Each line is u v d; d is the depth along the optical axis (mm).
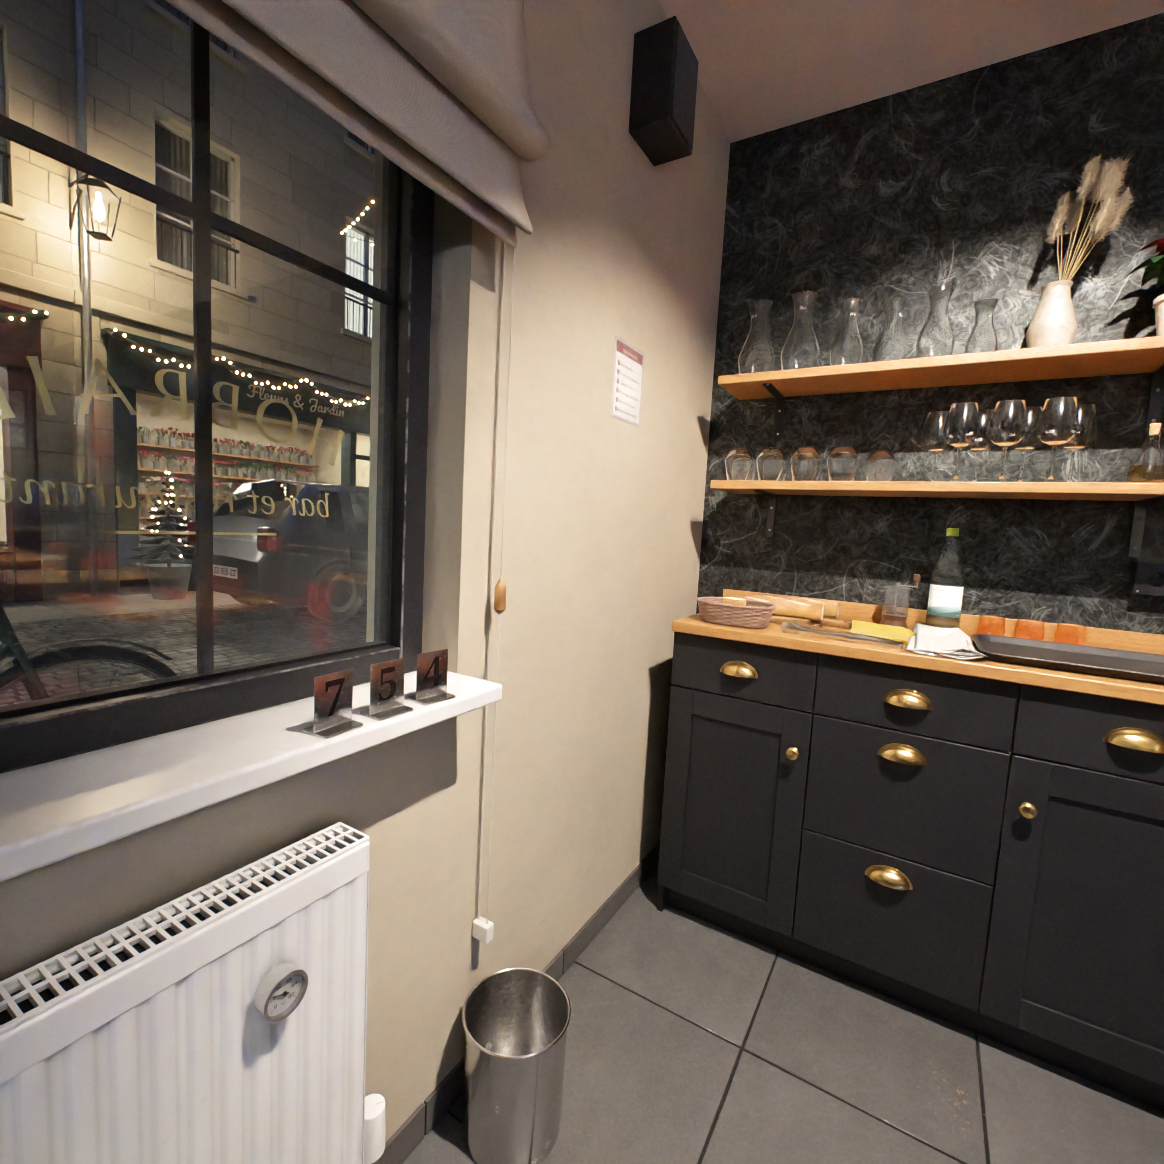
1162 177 1418
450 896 1085
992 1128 1149
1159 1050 1159
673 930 1668
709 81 1692
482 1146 1024
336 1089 770
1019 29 1469
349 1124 800
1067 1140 1133
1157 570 1427
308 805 807
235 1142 654
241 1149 661
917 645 1387
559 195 1168
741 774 1584
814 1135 1117
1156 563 1427
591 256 1290
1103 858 1193
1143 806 1150
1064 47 1500
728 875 1618
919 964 1373
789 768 1507
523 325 1109
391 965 972
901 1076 1250
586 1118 1126
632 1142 1087
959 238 1638
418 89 779
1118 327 1474
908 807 1368
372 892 921
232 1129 649
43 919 566
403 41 732
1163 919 1149
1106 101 1463
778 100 1752
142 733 672
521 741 1236
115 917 618
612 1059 1254
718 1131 1115
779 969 1539
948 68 1601
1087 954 1214
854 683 1415
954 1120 1161
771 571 1960
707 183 1819
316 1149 752
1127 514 1484
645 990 1446
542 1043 1183
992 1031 1352
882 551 1781
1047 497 1494
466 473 1014
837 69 1624
